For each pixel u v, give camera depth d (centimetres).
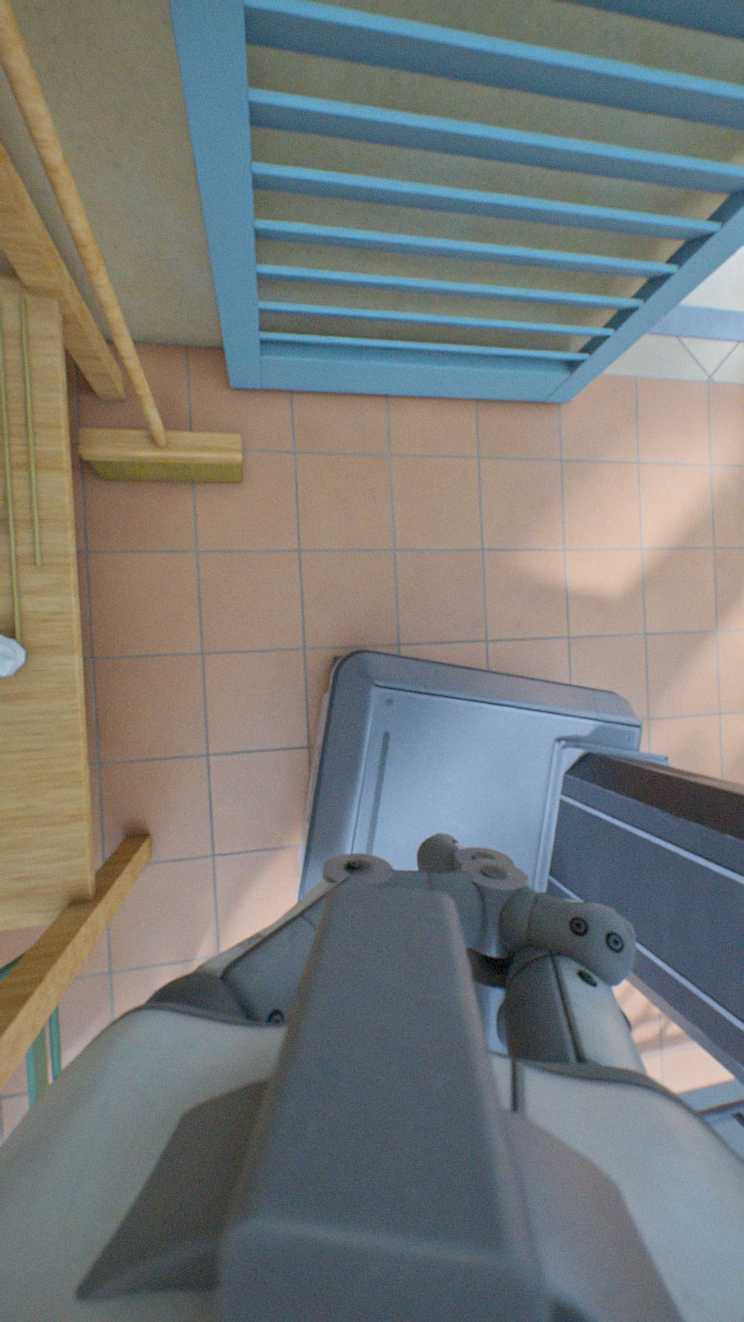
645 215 56.2
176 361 85.6
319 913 8.9
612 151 48.5
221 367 87.0
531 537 98.5
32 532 59.9
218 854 87.5
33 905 60.2
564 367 87.5
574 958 9.0
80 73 46.3
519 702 70.4
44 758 60.3
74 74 46.4
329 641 91.0
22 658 58.1
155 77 46.9
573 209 54.6
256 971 7.2
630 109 46.7
